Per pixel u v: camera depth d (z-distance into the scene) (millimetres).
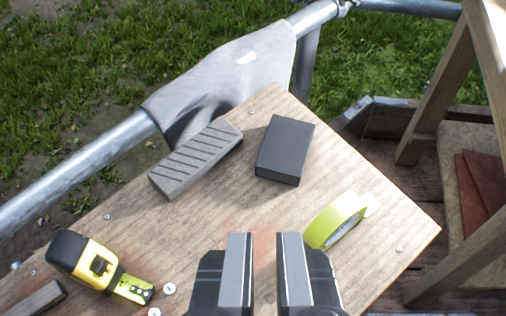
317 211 666
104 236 638
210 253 119
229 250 113
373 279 614
